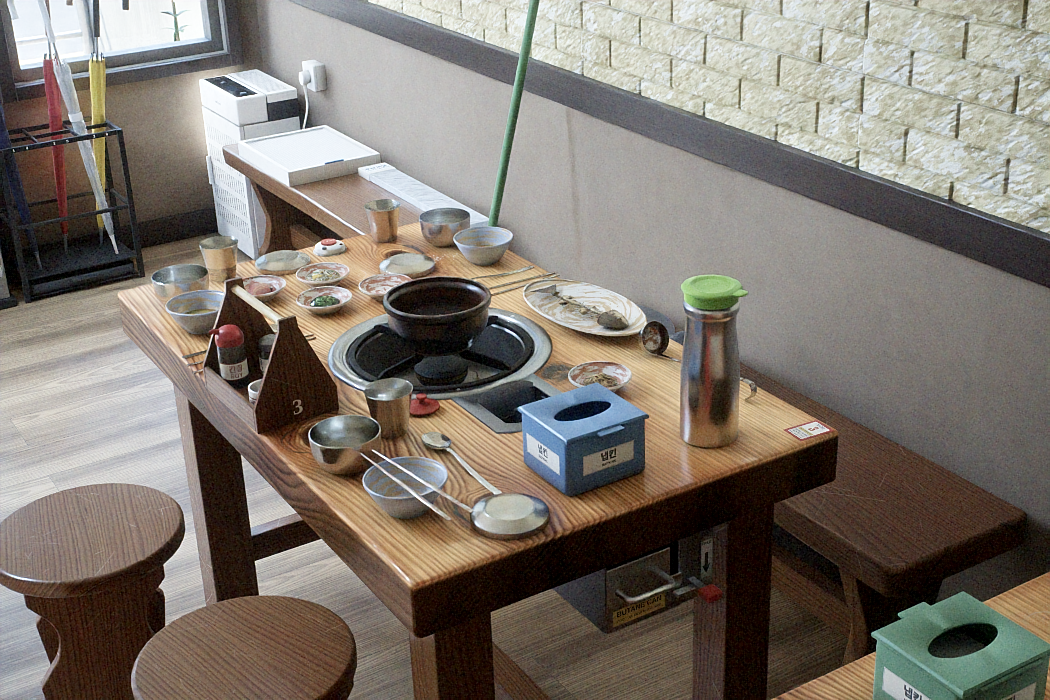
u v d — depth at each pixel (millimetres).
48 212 4867
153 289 2770
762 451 2111
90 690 2521
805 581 2757
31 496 3524
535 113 3597
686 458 2100
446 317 2347
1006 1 2294
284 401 2222
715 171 3035
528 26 3366
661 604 2081
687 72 3034
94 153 4740
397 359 2599
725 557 2237
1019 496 2531
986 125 2389
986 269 2465
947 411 2629
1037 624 1711
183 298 2611
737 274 3058
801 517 2487
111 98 4848
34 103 4723
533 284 2666
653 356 2418
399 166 4343
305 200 4130
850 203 2681
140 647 2521
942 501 2506
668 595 2083
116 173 4943
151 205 5047
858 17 2575
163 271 2715
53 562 2432
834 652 2852
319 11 4512
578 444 1981
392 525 1961
